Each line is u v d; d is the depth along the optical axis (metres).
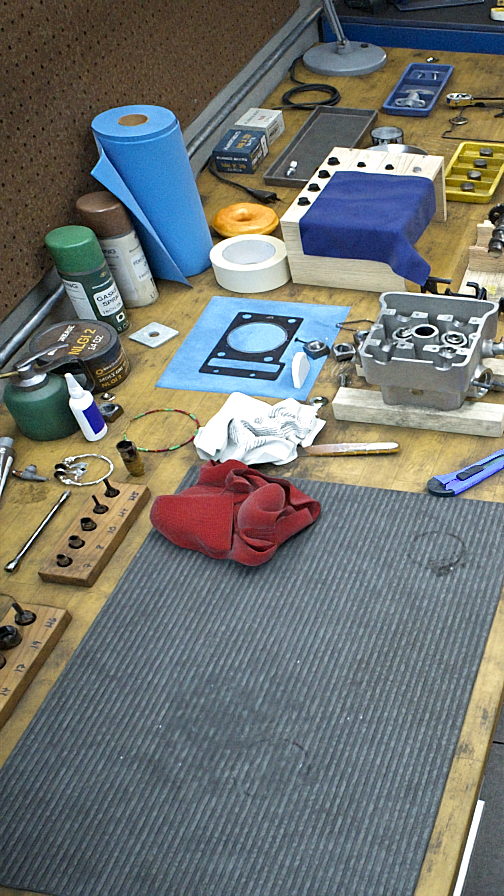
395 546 1.265
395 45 2.366
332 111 2.077
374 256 1.590
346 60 2.229
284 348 1.547
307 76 2.217
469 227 1.788
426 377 1.336
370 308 1.621
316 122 2.058
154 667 1.140
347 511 1.307
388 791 1.036
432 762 1.059
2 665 1.117
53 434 1.395
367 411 1.409
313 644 1.163
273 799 1.030
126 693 1.116
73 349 1.438
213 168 1.935
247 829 1.007
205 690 1.120
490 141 2.007
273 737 1.079
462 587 1.220
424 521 1.295
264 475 1.315
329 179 1.653
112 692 1.118
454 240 1.759
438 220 1.800
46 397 1.352
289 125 2.057
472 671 1.136
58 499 1.327
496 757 2.008
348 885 0.968
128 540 1.277
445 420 1.397
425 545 1.266
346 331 1.579
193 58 1.795
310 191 1.625
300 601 1.206
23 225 1.419
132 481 1.350
